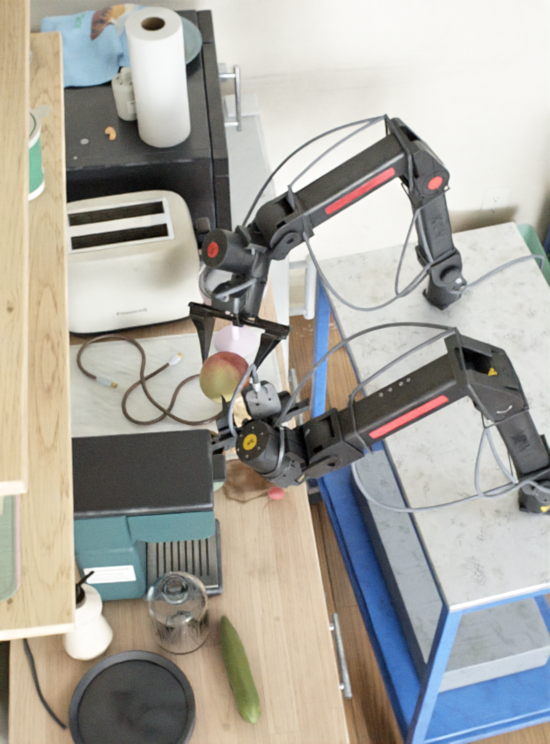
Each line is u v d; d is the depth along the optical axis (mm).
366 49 2580
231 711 1615
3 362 1002
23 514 1229
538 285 2112
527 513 1818
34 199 1524
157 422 1918
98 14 2238
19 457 942
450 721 2291
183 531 1552
